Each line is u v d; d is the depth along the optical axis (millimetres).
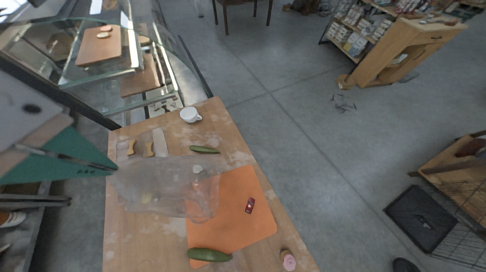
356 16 2175
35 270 1092
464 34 3232
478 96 2109
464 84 2264
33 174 89
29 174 87
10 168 77
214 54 2846
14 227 1058
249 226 494
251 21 3764
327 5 4034
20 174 83
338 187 1410
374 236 1190
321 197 1361
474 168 1174
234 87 2274
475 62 2604
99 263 1111
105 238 481
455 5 3423
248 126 1840
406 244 1159
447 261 999
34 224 1067
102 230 1231
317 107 2015
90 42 657
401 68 1922
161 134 712
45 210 1321
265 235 480
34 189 1204
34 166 88
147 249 464
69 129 98
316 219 1261
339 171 1500
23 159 81
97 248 1163
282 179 1459
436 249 1140
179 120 765
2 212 1014
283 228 492
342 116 1919
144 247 467
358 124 1841
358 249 1144
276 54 2824
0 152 67
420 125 1823
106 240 478
